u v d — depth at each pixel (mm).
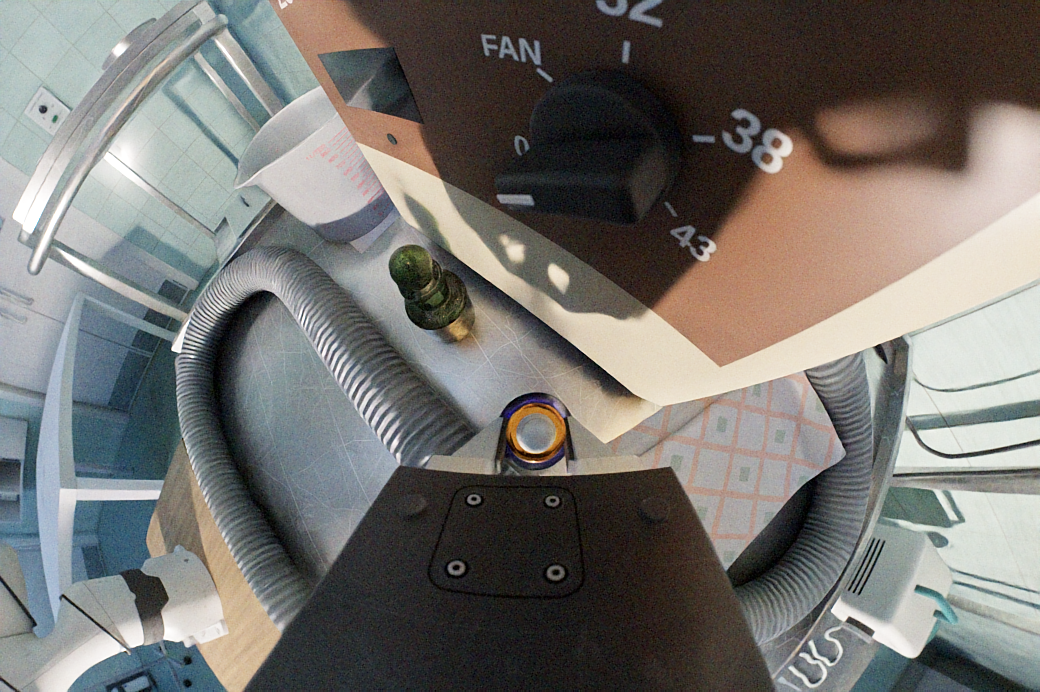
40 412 529
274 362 248
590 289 100
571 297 118
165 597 158
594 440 88
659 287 68
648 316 84
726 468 137
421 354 220
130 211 790
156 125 682
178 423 1047
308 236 296
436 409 167
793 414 126
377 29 53
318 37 68
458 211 131
